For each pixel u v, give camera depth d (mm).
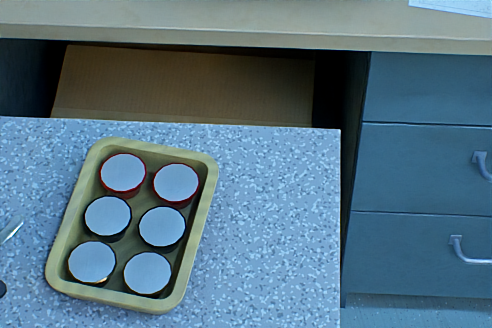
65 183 887
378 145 1412
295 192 881
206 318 820
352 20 1193
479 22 1190
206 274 841
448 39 1181
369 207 1533
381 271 1678
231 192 882
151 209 843
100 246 825
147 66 1777
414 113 1354
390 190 1496
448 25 1188
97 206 844
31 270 843
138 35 1200
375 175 1468
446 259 1639
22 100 1751
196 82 1758
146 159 876
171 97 1742
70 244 833
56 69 2001
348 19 1193
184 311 824
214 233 861
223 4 1206
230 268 844
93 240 828
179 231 832
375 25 1189
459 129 1376
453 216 1543
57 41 2000
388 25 1189
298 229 862
